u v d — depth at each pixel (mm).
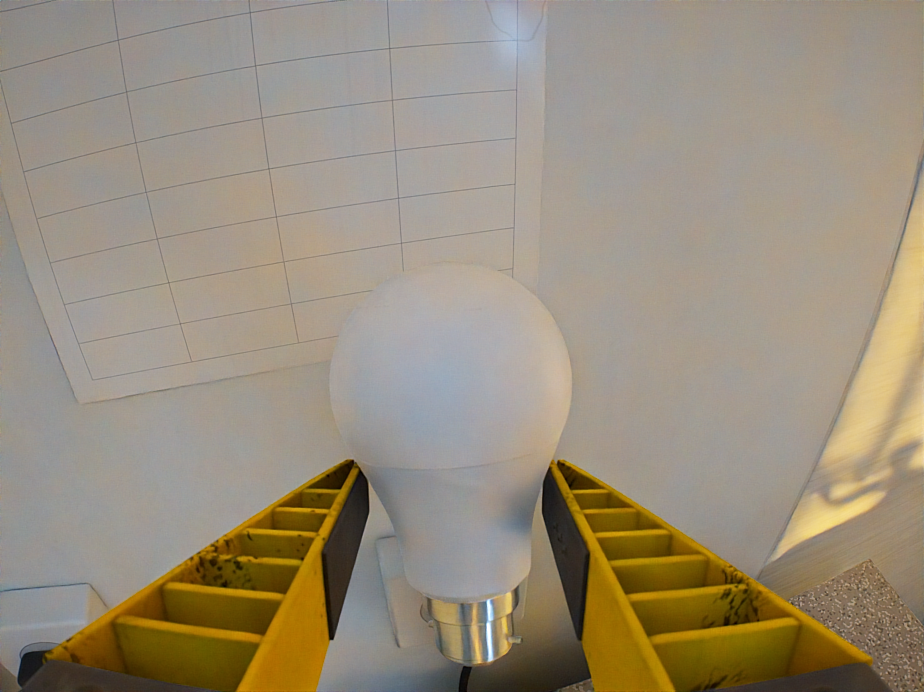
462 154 238
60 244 210
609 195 269
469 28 210
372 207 240
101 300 228
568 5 217
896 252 347
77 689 60
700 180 277
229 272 239
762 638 80
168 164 208
